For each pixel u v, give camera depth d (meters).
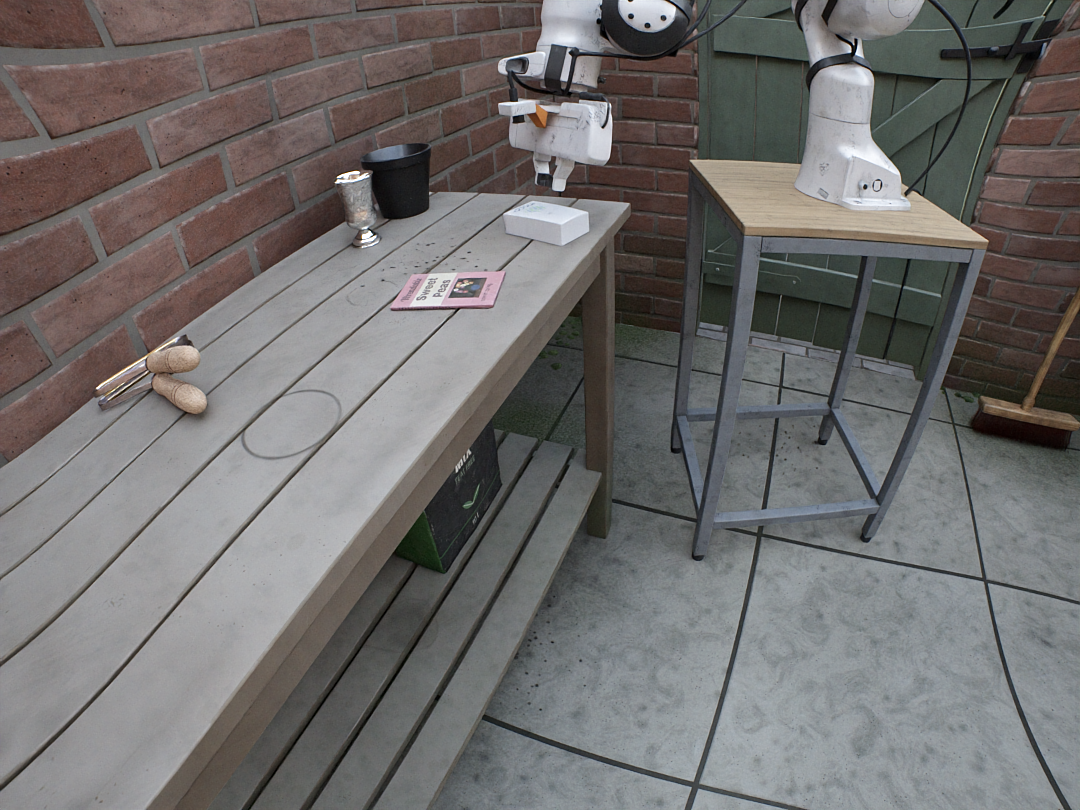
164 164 0.585
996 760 0.744
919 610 0.993
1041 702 0.804
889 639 0.957
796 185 0.872
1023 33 0.975
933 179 1.251
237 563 0.356
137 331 0.613
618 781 0.832
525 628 0.876
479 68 1.202
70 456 0.464
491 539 1.029
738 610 1.085
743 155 1.484
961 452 1.343
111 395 0.539
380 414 0.479
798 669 0.952
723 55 1.325
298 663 0.372
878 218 0.761
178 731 0.254
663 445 1.503
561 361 1.854
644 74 1.455
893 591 1.046
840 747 0.806
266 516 0.391
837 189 0.797
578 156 0.654
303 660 0.377
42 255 0.472
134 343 0.612
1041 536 1.073
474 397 0.500
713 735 0.879
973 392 1.536
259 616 0.322
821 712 0.869
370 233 0.802
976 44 1.018
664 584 1.160
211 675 0.286
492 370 0.523
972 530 1.127
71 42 0.452
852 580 1.092
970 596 0.988
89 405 0.537
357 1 0.797
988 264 1.296
